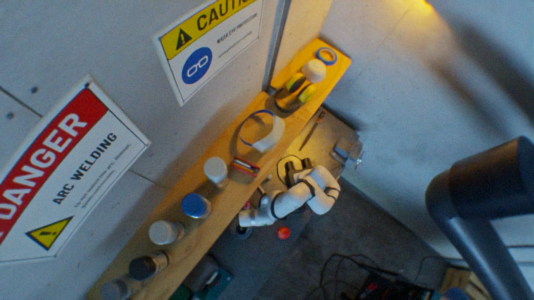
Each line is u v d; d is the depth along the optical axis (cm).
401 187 165.0
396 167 151.3
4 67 11.9
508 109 63.8
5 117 14.2
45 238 27.4
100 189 36.5
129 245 63.8
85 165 29.5
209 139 75.2
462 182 35.0
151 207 66.0
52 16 13.6
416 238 212.6
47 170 22.6
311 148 139.0
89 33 18.4
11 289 22.5
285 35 70.4
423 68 84.0
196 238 68.0
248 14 43.1
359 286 189.7
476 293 157.9
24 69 13.9
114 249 57.7
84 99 23.0
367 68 106.6
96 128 27.7
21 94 14.9
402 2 68.5
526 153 24.4
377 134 140.2
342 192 224.0
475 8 50.2
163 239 48.8
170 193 72.1
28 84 15.1
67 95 20.3
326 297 183.5
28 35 12.5
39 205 23.6
